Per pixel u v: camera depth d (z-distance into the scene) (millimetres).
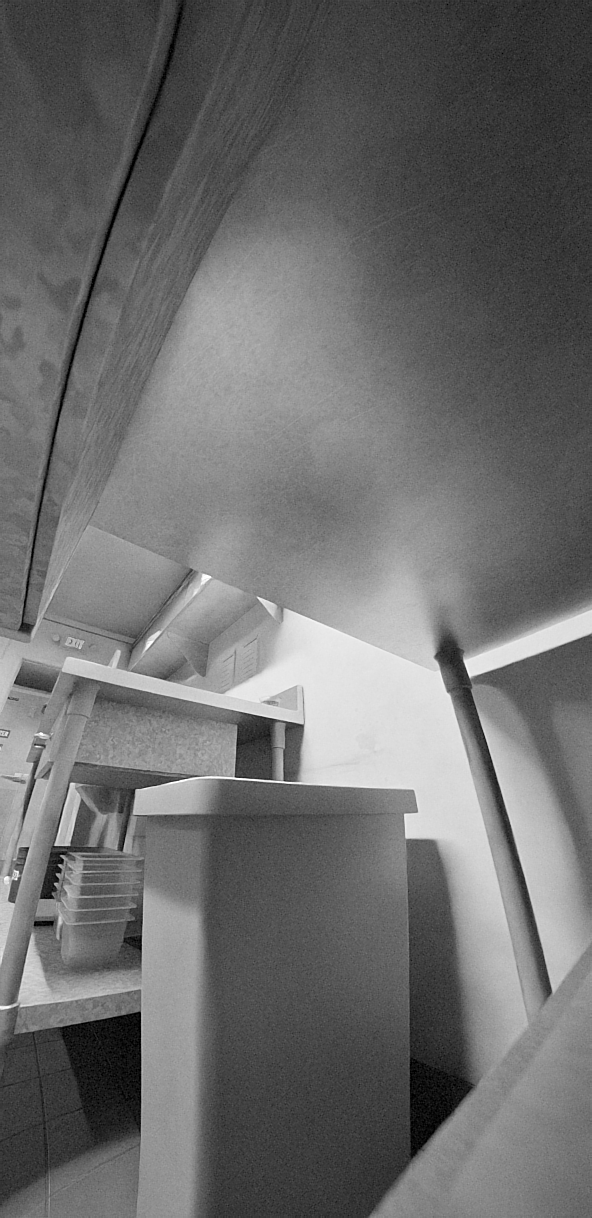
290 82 114
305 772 1025
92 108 52
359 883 512
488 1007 468
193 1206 247
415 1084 484
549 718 574
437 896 606
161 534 391
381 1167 339
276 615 1461
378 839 573
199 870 401
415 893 641
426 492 346
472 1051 454
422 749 751
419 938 598
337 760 941
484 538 402
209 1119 276
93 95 51
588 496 346
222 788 422
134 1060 655
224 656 1824
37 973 582
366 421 283
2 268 73
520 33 114
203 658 2008
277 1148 292
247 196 165
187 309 213
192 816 451
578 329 217
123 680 807
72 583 3336
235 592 1638
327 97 131
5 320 83
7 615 213
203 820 426
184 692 894
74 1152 429
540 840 516
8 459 120
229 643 1831
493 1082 122
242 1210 255
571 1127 97
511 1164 88
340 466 321
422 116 136
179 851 454
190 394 262
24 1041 673
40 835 596
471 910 552
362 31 114
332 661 1109
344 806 528
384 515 372
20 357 92
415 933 608
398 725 825
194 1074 299
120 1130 470
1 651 3297
